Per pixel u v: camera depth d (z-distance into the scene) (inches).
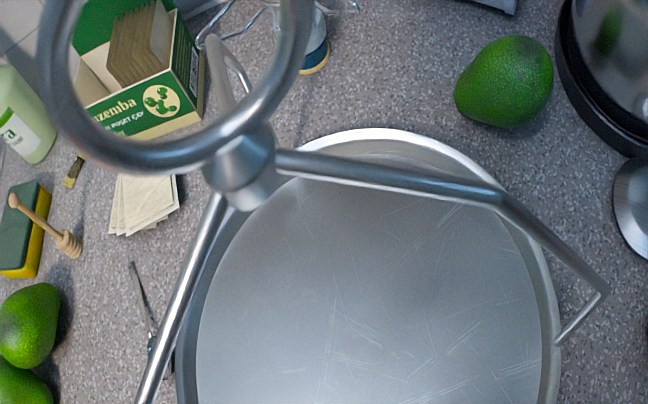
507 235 13.70
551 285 12.18
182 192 17.47
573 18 13.90
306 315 14.35
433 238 14.29
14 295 14.49
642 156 13.09
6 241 17.60
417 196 14.94
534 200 14.04
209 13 21.16
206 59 19.93
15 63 19.85
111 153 4.10
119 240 17.41
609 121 13.49
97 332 16.09
